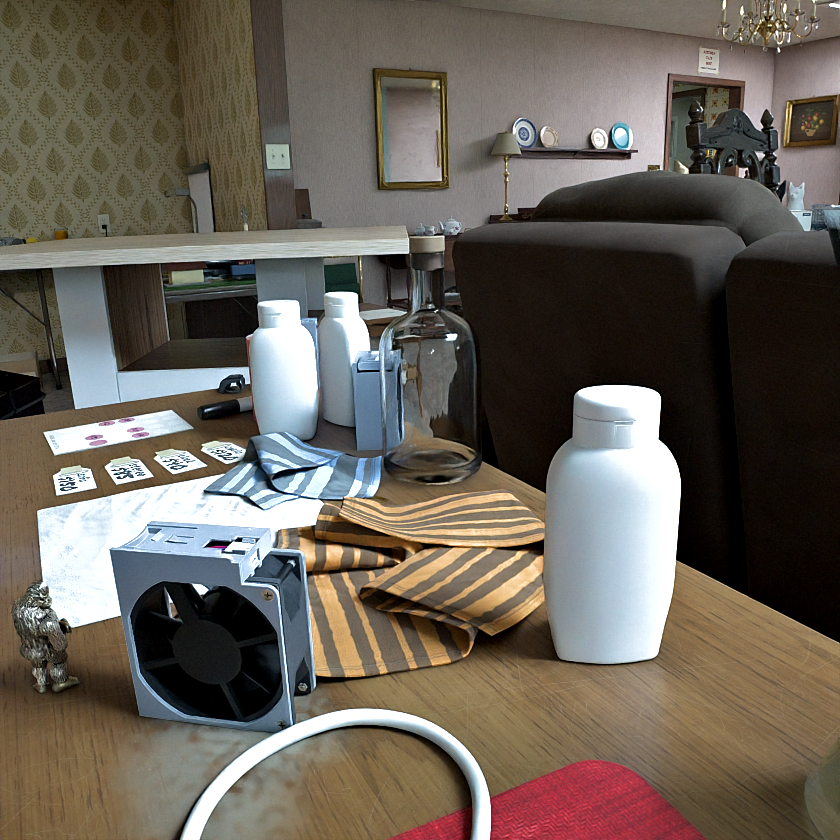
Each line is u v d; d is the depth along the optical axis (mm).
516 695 375
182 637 347
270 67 3341
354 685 387
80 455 768
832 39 6709
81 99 4445
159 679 364
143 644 362
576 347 1006
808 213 3102
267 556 357
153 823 300
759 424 783
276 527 579
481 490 643
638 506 369
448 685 384
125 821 301
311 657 375
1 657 417
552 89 6073
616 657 394
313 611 456
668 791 309
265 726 351
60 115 4411
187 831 286
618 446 363
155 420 884
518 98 5937
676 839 282
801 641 410
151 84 4615
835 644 405
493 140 5920
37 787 320
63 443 806
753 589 902
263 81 3342
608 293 909
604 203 1061
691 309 815
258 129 3457
